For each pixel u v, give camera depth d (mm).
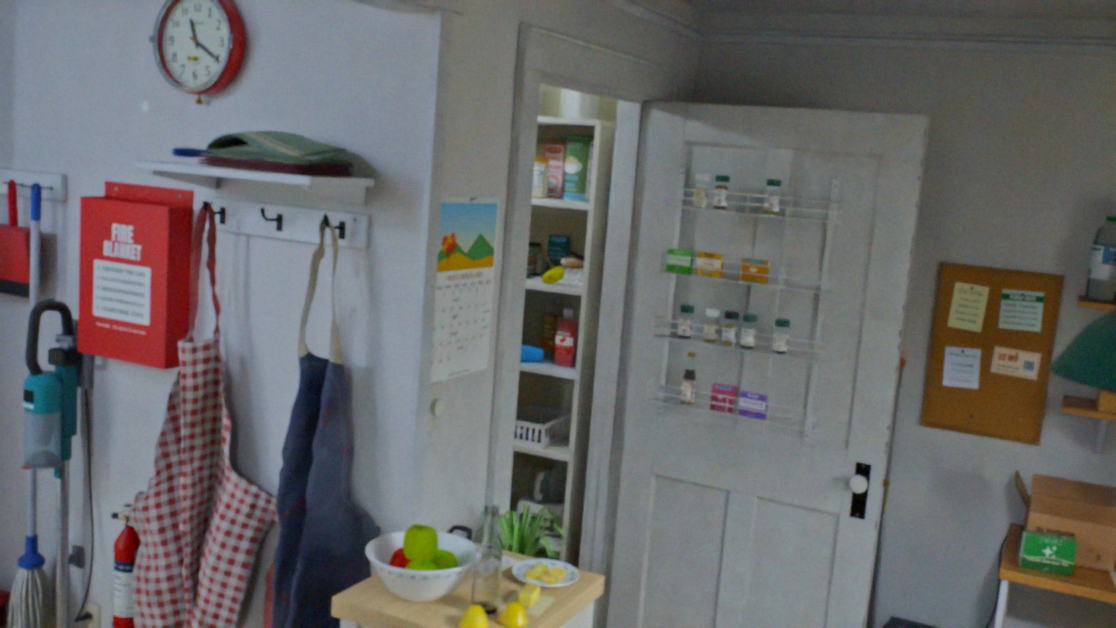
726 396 3393
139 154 2732
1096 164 3320
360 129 2430
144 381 2799
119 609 2789
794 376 3365
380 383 2472
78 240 2857
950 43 3460
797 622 3432
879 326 3217
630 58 3227
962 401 3547
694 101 3862
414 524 2249
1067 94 3337
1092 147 3320
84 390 2901
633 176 3583
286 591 2471
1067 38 3303
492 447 2799
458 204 2502
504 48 2605
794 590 3427
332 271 2397
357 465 2523
